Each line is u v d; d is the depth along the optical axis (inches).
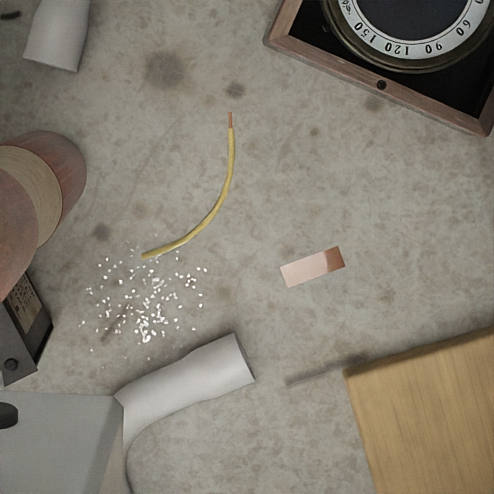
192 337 22.92
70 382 22.91
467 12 21.40
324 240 22.83
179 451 23.19
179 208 22.61
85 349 22.84
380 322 23.08
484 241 22.99
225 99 22.40
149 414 22.27
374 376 22.48
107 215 22.55
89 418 6.69
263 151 22.56
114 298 22.75
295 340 23.04
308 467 23.36
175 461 23.21
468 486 22.84
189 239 22.62
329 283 22.93
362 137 22.62
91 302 22.74
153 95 22.32
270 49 22.33
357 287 22.97
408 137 22.67
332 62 21.07
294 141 22.56
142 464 23.18
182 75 22.30
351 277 22.94
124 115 22.34
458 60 21.33
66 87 22.22
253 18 22.24
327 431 23.29
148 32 22.17
